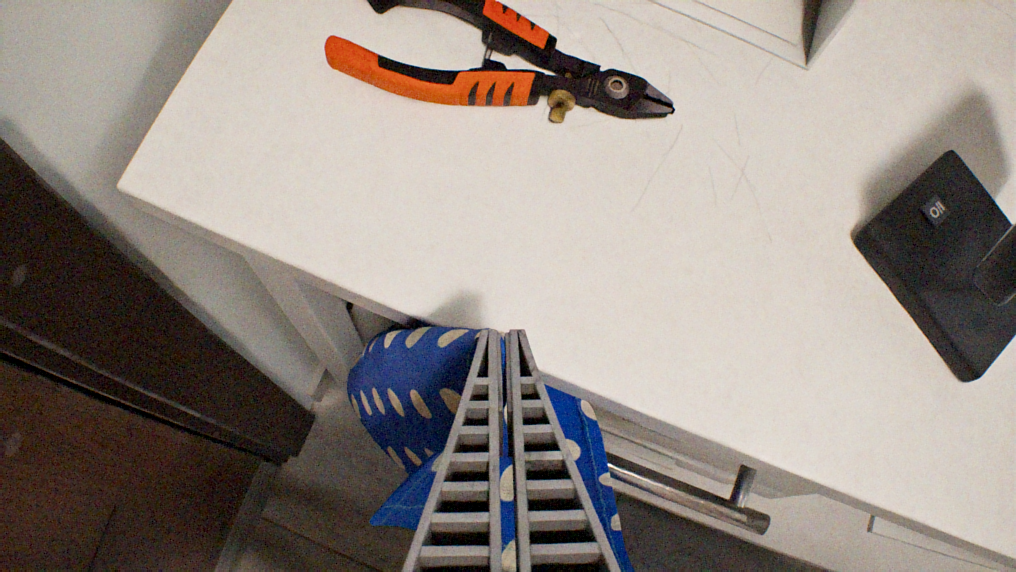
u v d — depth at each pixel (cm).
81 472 44.9
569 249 34.1
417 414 28.5
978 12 40.8
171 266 47.8
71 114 31.2
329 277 32.9
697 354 33.3
